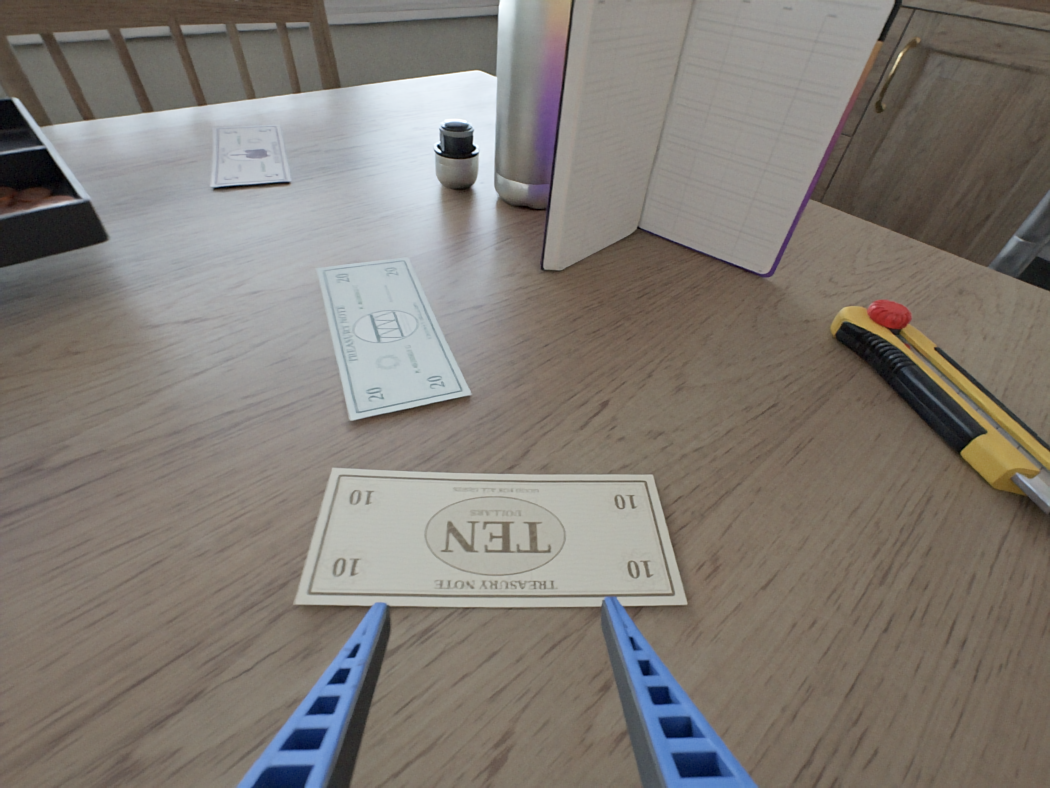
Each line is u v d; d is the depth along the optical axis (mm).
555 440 272
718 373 321
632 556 225
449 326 336
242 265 370
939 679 199
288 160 509
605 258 414
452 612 204
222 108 603
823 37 310
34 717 170
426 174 508
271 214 427
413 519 232
